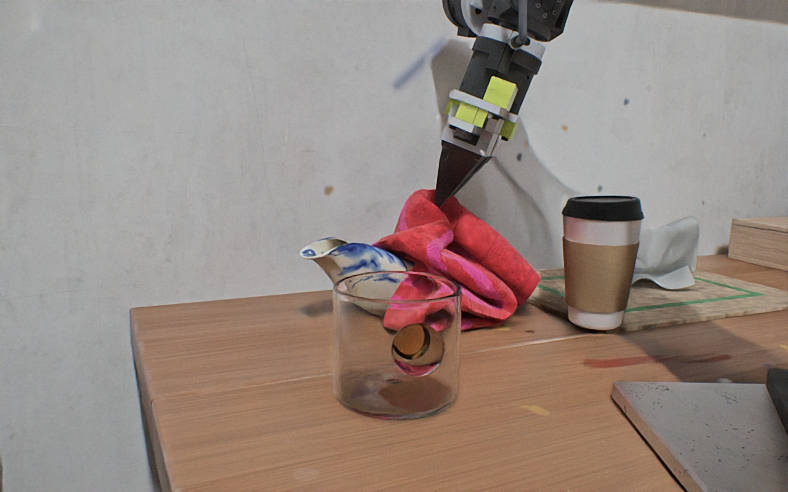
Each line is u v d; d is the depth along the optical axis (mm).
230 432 357
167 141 598
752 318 602
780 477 296
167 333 527
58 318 581
